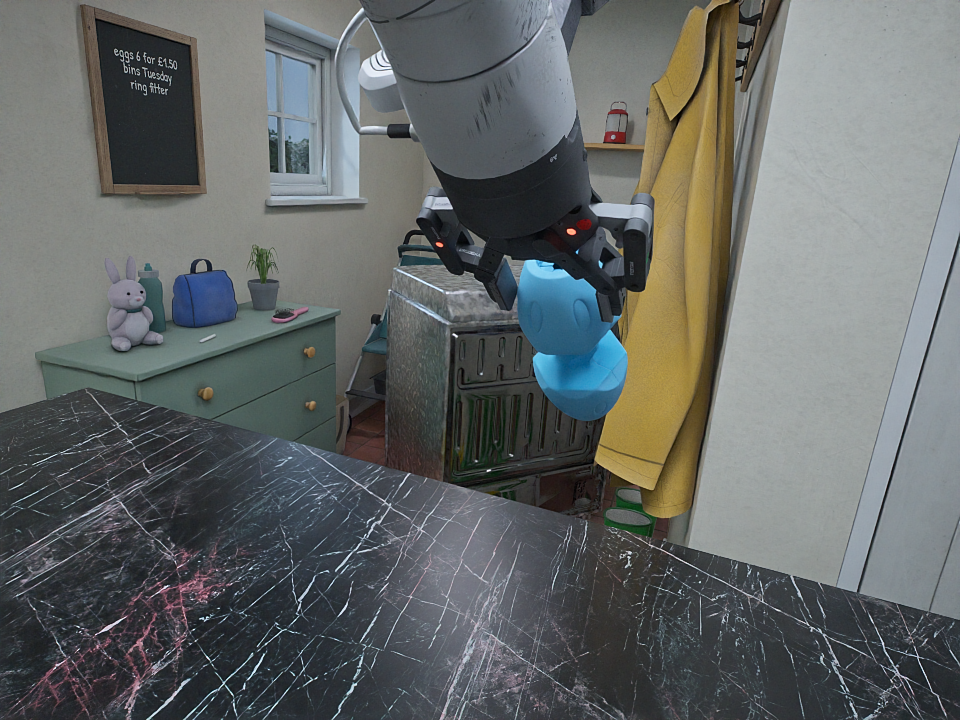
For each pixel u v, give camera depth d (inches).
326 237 114.53
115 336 67.28
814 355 34.09
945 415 32.79
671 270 38.26
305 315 89.08
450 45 8.54
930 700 24.15
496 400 83.54
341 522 33.74
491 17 8.33
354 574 29.47
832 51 30.31
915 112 29.79
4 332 62.83
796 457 35.80
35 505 33.48
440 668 24.17
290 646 24.79
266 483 37.36
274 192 108.14
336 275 119.75
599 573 30.74
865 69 30.04
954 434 32.87
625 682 24.07
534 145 10.22
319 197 112.17
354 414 134.00
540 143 10.26
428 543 32.33
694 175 35.35
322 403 94.65
